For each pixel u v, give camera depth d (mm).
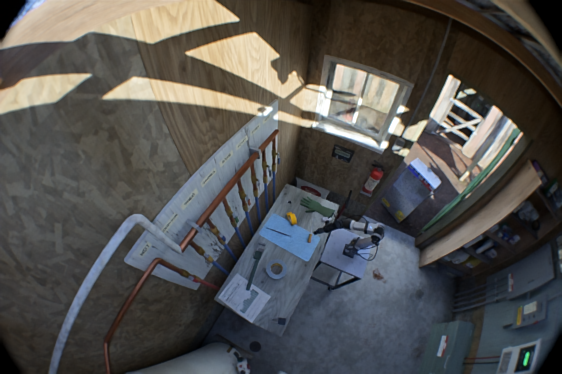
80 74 172
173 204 582
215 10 367
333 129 1564
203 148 647
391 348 1386
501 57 343
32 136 120
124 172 379
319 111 1482
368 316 1655
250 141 916
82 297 236
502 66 378
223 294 1074
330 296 1821
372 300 1762
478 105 3701
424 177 1802
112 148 323
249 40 572
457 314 1377
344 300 1786
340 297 1809
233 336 1547
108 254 313
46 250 185
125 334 471
